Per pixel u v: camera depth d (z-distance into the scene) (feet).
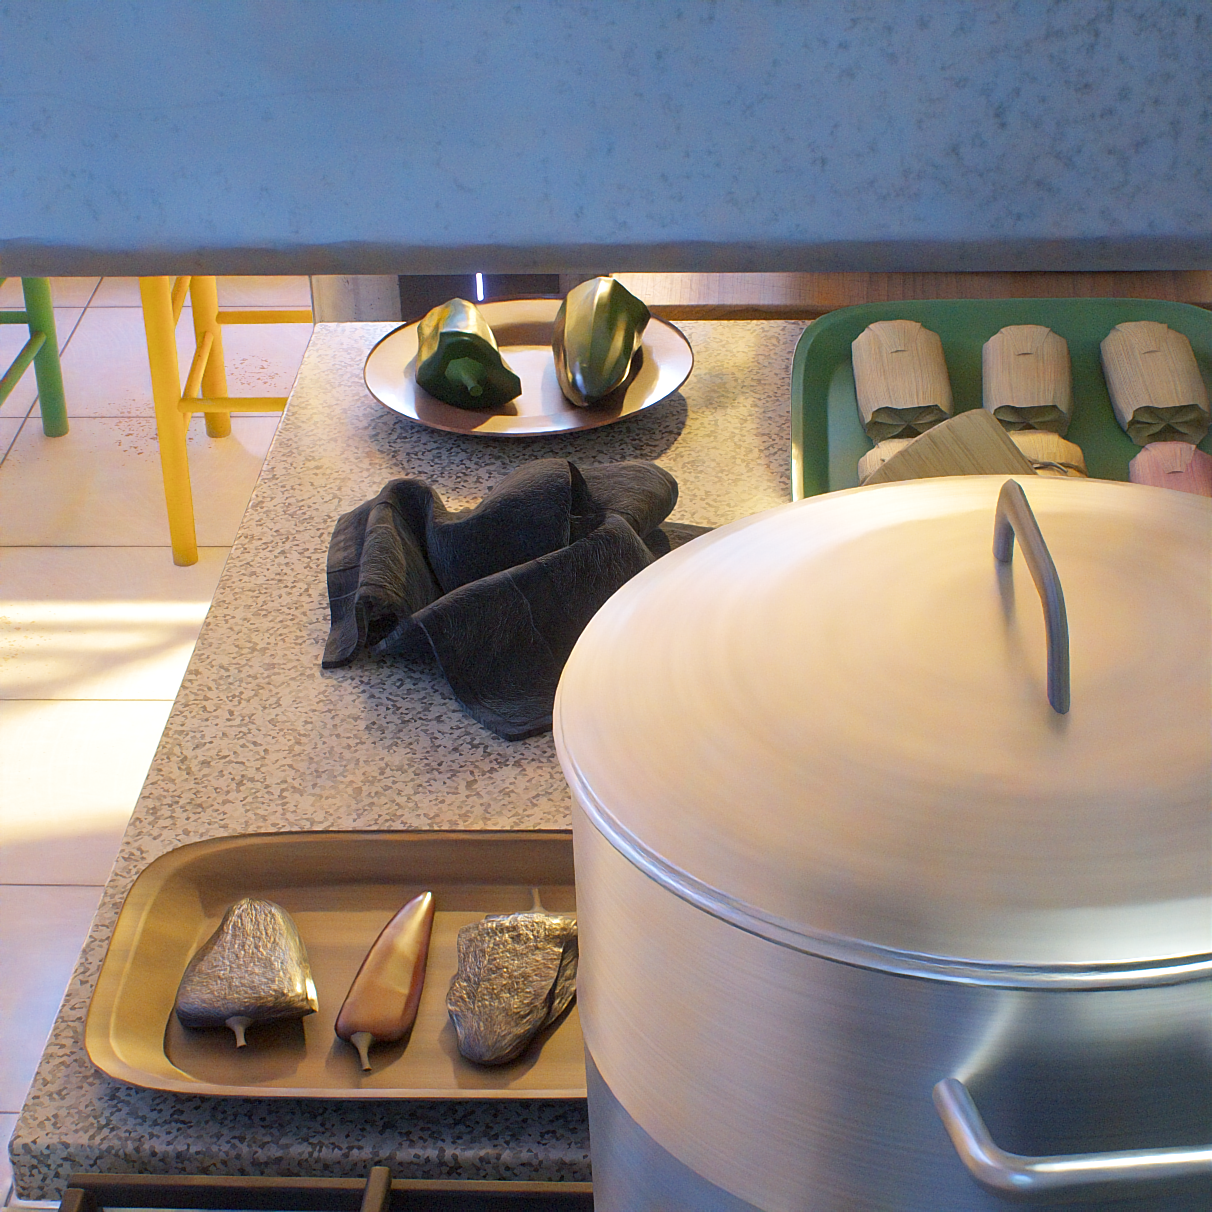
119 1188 3.810
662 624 3.083
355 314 8.994
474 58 0.434
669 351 5.868
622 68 0.433
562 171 0.441
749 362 5.945
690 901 2.746
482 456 5.628
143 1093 4.015
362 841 4.419
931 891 2.670
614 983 2.961
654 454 5.609
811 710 2.872
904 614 2.998
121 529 11.881
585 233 0.446
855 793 2.769
